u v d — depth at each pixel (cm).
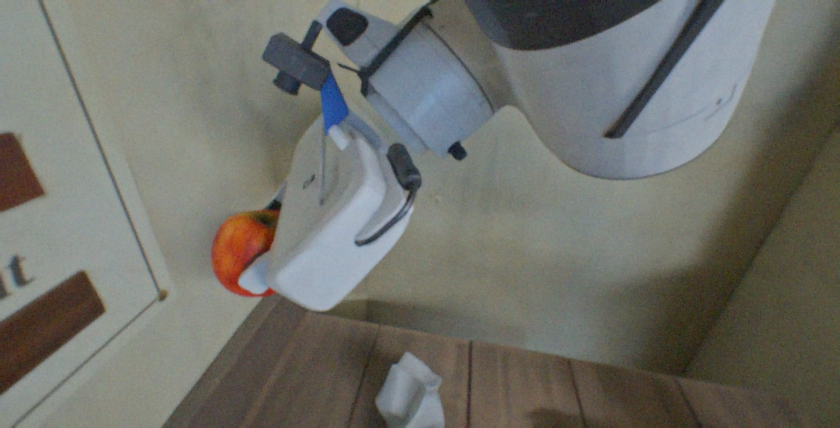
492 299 89.3
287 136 43.6
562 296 84.9
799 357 60.2
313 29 20.2
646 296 80.6
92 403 22.6
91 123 20.3
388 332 48.3
